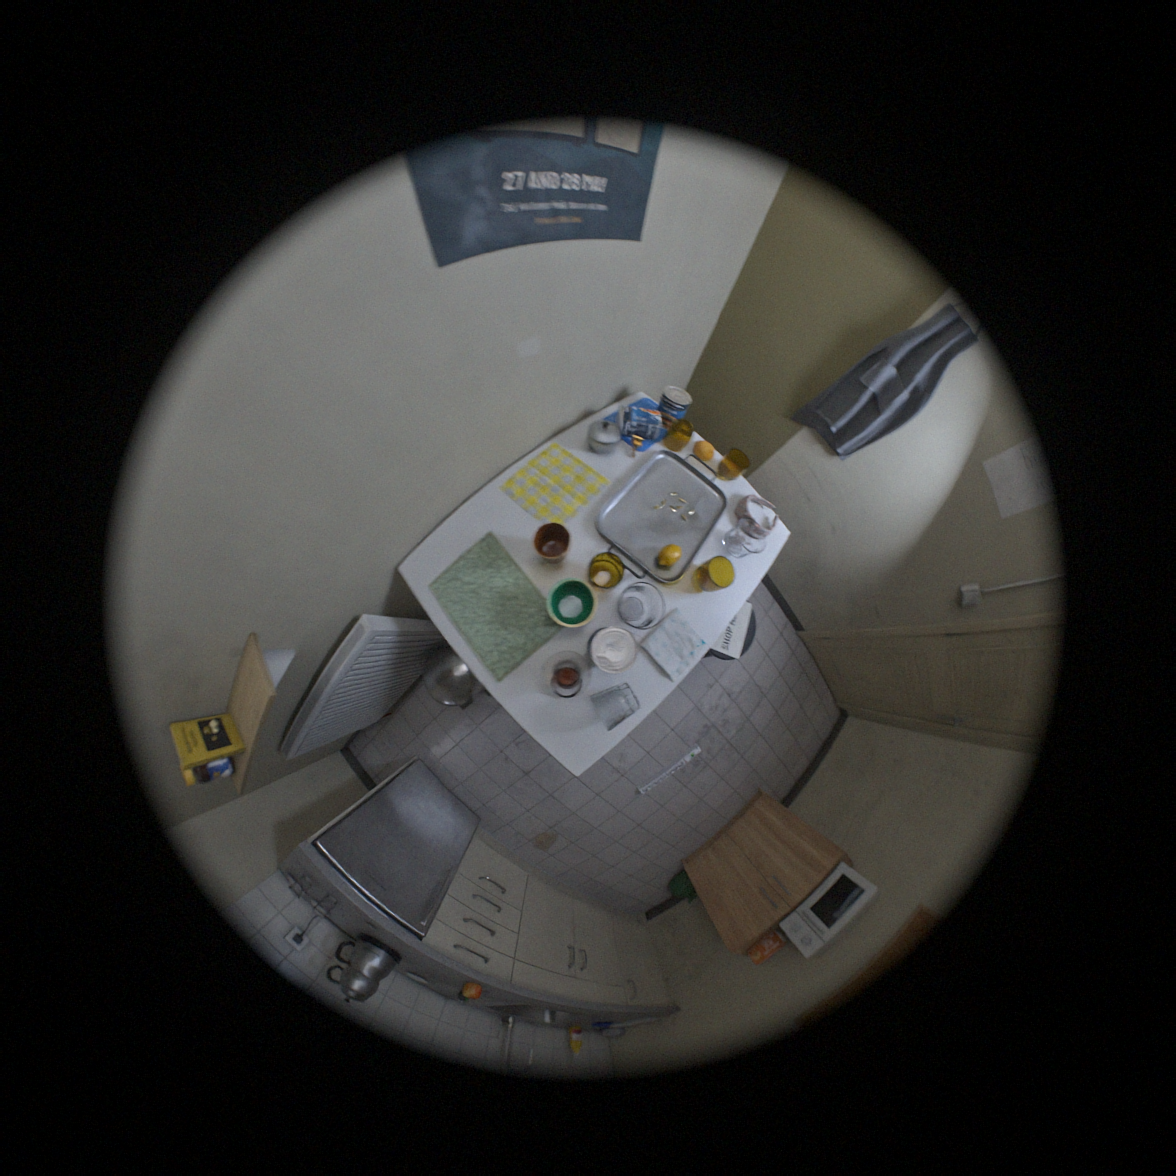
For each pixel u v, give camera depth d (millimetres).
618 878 1039
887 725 814
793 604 1229
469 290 156
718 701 1254
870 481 461
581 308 280
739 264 228
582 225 108
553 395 472
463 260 109
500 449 517
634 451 593
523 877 846
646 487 592
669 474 603
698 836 1112
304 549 271
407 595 673
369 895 264
